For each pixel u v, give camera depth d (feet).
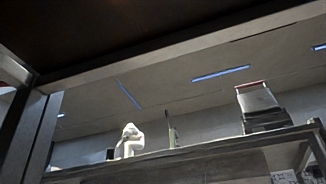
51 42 1.234
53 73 1.405
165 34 1.225
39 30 1.167
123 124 20.198
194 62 14.050
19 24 1.132
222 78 15.475
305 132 4.257
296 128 4.265
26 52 1.285
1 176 1.080
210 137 17.145
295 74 15.481
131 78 15.034
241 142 4.511
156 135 18.920
